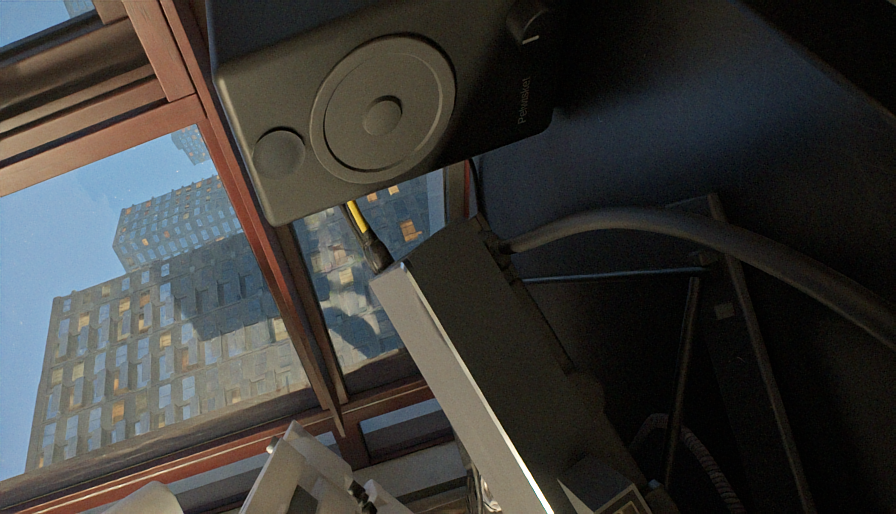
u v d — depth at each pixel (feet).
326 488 0.202
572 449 0.432
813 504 0.483
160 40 1.434
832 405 0.450
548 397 0.436
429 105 0.737
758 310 0.505
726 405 0.557
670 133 0.565
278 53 0.650
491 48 0.694
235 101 0.679
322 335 2.997
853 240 0.394
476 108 0.757
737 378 0.530
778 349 0.493
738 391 0.533
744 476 0.588
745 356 0.512
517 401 0.439
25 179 1.655
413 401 3.754
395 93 0.714
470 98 0.743
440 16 0.650
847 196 0.390
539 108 0.778
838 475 0.462
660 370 0.704
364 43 0.655
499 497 1.096
